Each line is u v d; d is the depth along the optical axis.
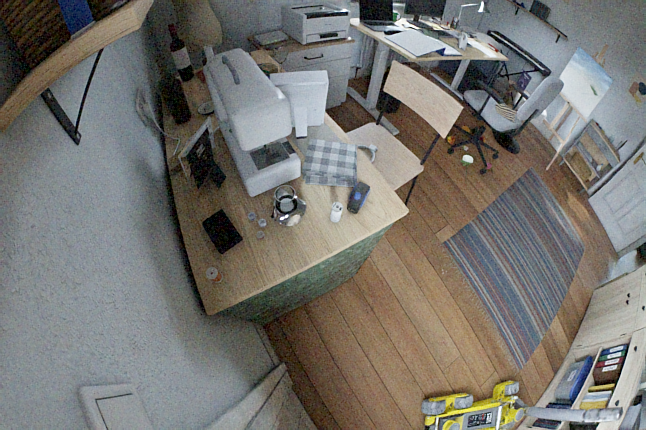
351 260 0.842
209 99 0.867
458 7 1.854
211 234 0.562
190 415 0.224
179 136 0.758
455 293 1.242
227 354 0.508
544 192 1.669
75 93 0.221
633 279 0.615
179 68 0.876
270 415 0.468
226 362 0.472
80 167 0.225
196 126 0.782
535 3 1.189
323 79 0.595
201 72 0.981
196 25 0.902
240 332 0.737
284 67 1.389
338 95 1.833
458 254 1.359
